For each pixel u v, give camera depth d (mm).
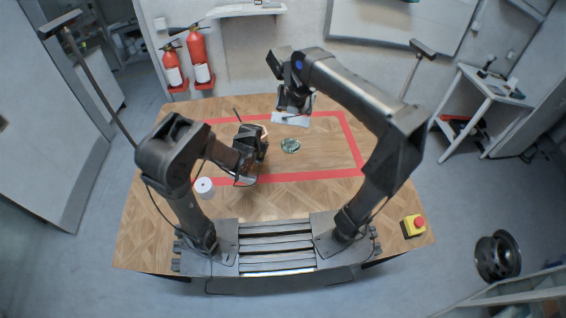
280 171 799
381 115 254
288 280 1148
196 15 1000
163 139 329
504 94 959
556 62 728
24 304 727
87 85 1498
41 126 920
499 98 956
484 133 1562
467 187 1517
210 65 1299
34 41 731
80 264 1061
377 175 294
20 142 741
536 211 1259
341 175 787
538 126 1208
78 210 1278
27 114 786
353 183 765
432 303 969
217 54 1238
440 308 936
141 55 3338
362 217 420
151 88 2474
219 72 1353
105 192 1478
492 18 878
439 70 1350
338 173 793
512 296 511
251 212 695
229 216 684
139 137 1889
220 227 612
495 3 779
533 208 1287
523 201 1358
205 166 811
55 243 1117
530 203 1330
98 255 1134
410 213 679
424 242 606
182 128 346
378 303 1025
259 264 558
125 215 662
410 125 226
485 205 1384
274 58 422
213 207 703
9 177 651
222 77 1390
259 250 577
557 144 1886
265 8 875
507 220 1257
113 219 1331
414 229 588
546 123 1165
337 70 313
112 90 1922
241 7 895
